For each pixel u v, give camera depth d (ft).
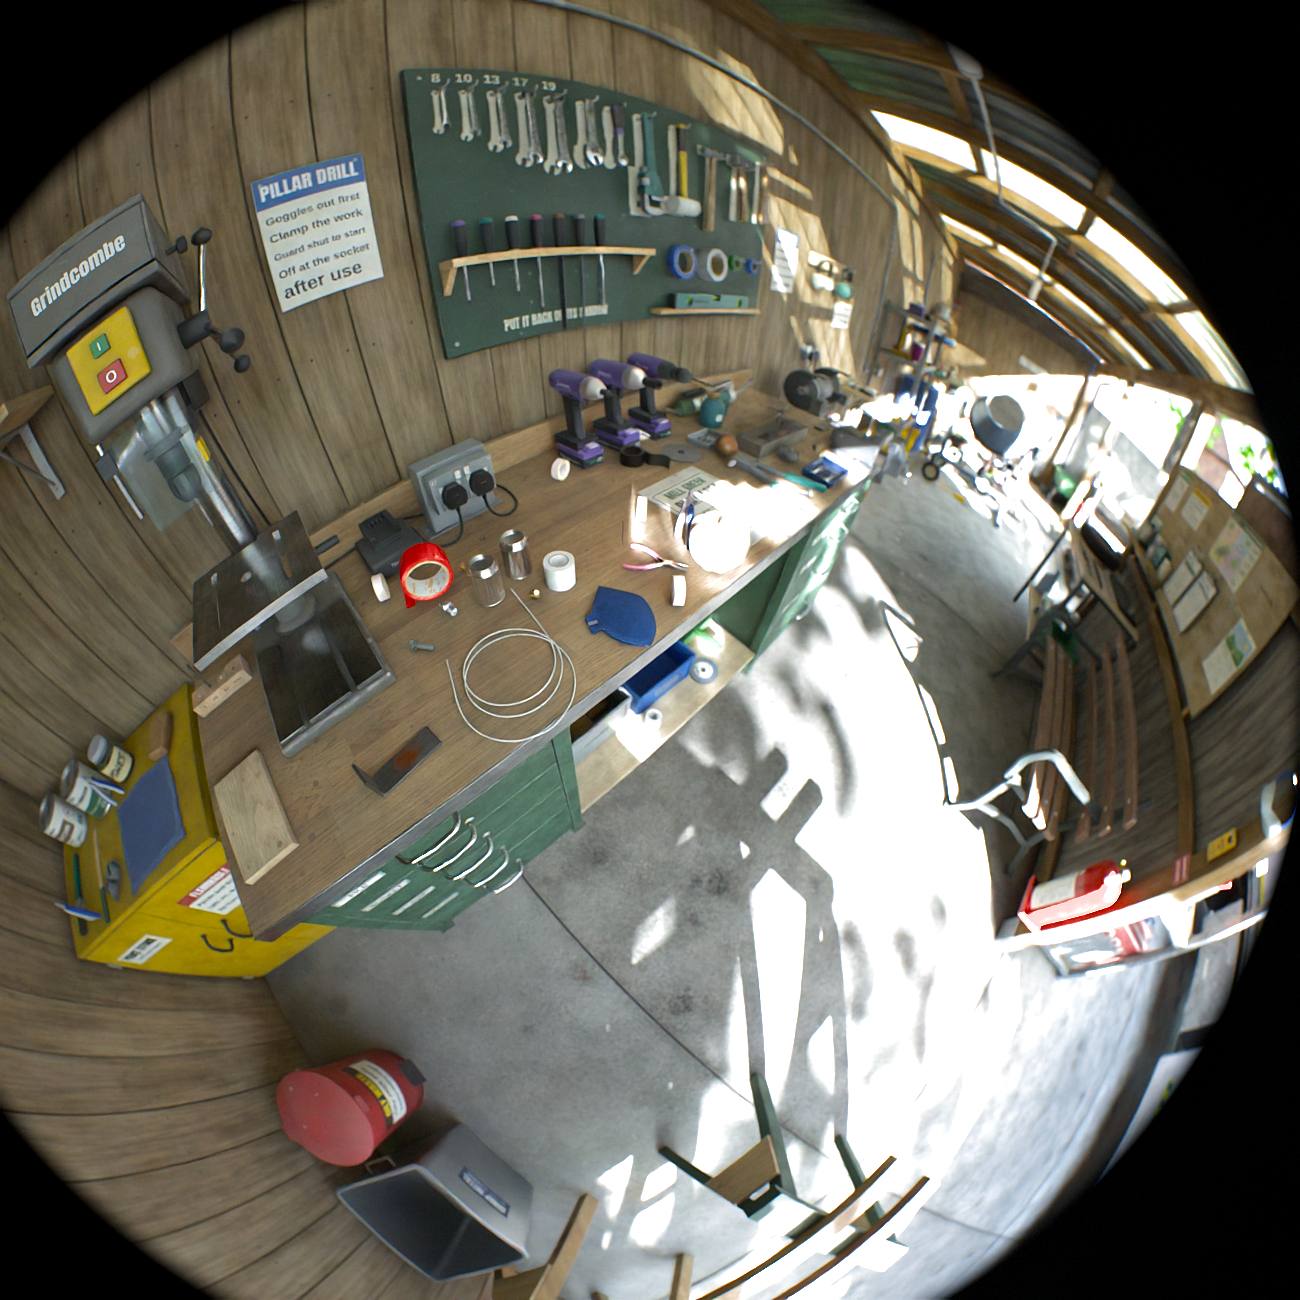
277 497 2.247
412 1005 3.326
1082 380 5.507
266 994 3.020
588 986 3.499
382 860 1.704
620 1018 3.277
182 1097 0.926
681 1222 1.549
